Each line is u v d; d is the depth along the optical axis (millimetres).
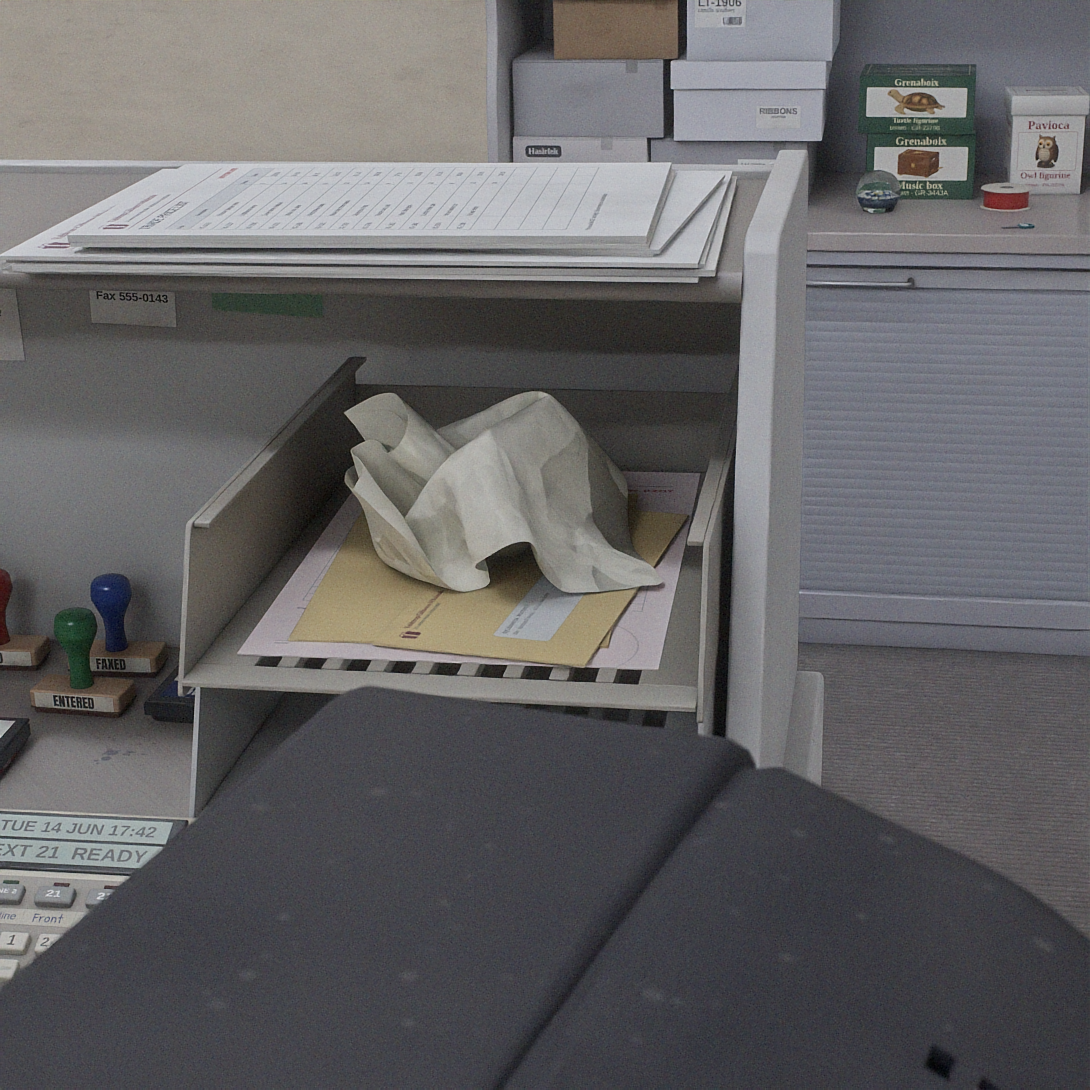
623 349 1280
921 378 3075
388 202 1077
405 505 1099
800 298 1204
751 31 3097
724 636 1054
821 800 333
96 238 1013
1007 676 3101
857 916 299
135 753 1264
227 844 313
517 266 986
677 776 331
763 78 3103
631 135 3183
